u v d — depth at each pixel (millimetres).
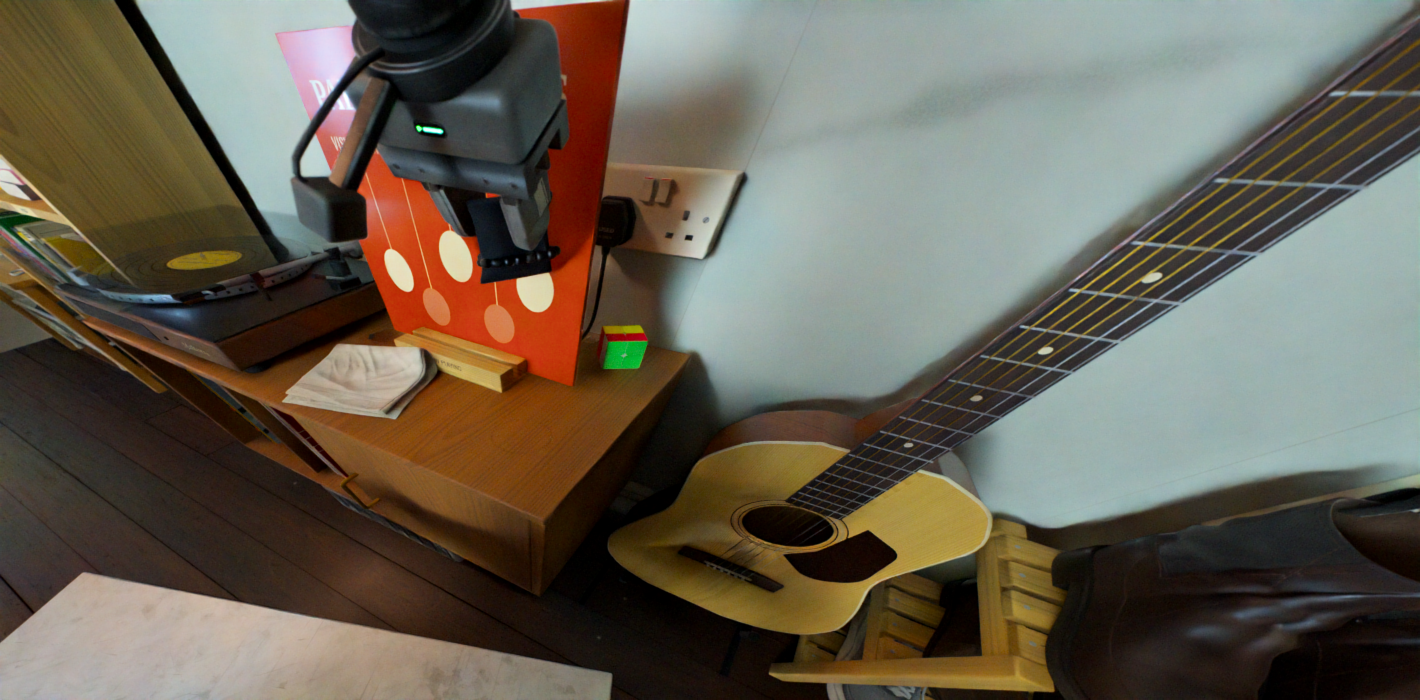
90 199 568
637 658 762
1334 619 277
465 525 491
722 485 465
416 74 150
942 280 349
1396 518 286
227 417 863
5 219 868
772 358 486
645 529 611
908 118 285
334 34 274
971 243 321
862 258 363
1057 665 355
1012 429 420
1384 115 151
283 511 1034
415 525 683
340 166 168
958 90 265
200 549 952
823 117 304
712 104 328
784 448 389
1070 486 439
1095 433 387
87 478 1130
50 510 1046
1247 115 226
